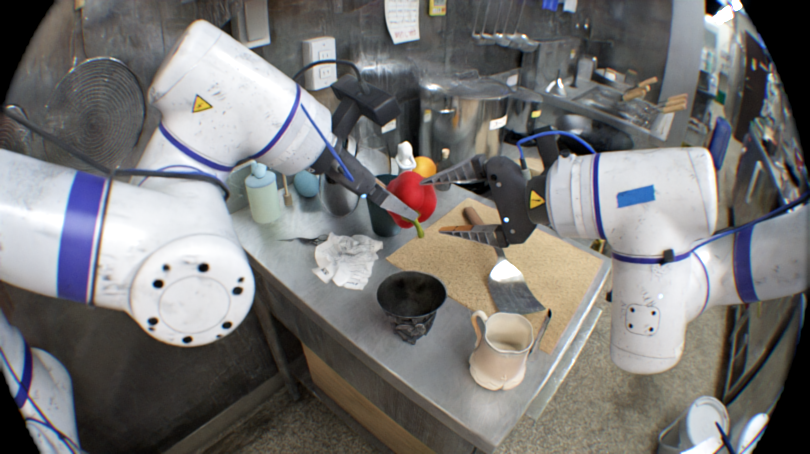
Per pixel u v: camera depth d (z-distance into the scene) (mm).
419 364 556
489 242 534
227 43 313
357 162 461
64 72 433
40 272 171
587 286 674
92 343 688
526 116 1440
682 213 309
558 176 401
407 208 529
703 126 3043
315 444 1183
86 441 707
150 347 839
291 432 1213
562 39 1820
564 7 1661
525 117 1443
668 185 313
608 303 1695
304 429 1226
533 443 1177
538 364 550
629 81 2166
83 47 443
